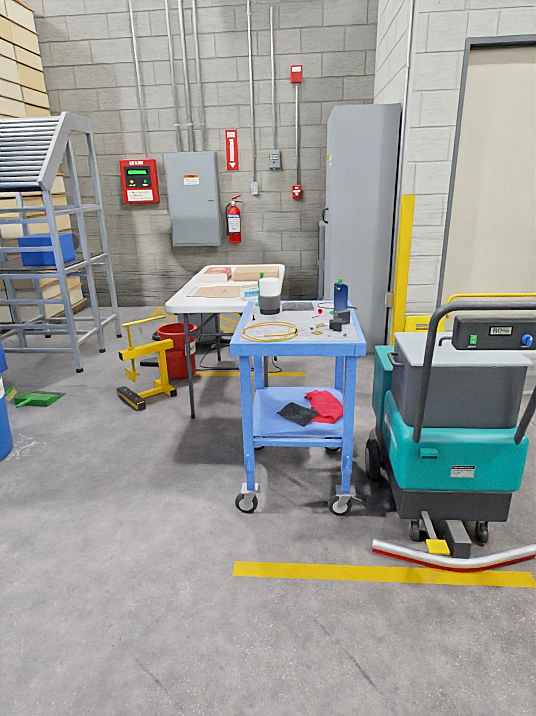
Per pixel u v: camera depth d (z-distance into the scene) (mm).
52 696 1325
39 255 3464
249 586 1663
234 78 4519
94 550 1847
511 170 3110
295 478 2251
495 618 1516
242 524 1962
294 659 1406
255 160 4774
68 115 3392
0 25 3912
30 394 3233
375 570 1713
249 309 2122
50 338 4413
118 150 4839
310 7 4265
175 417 2867
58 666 1407
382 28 3996
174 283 5313
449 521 1757
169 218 5052
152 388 3279
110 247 5218
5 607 1609
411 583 1655
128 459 2447
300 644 1451
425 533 1882
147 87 4605
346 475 1912
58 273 3317
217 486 2210
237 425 2752
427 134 2988
